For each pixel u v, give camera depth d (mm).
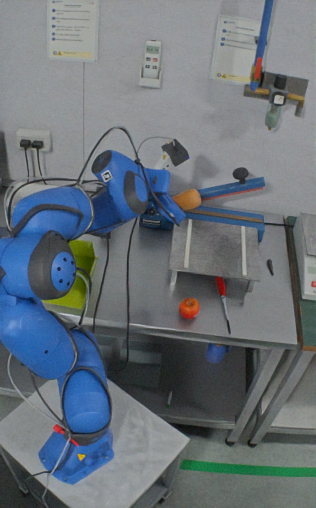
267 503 1748
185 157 1243
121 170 1152
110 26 1354
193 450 1912
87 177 1773
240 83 1444
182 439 1311
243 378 1933
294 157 1615
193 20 1316
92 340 1077
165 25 1337
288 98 1397
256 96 1468
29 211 847
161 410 1802
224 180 1719
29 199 862
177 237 1536
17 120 1622
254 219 1635
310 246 1517
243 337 1364
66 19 1340
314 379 1948
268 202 1764
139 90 1504
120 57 1427
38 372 908
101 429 998
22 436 1267
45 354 868
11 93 1546
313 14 1244
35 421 1307
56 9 1316
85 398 963
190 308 1354
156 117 1569
